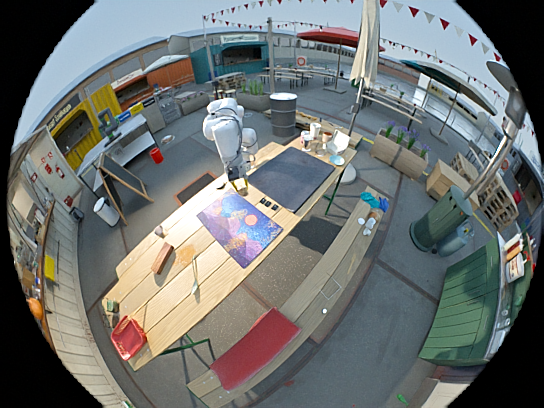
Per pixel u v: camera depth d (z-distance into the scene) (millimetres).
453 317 526
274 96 2372
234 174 479
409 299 1031
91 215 1761
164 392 445
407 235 1481
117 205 1488
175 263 667
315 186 941
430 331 690
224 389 396
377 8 438
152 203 1900
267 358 539
